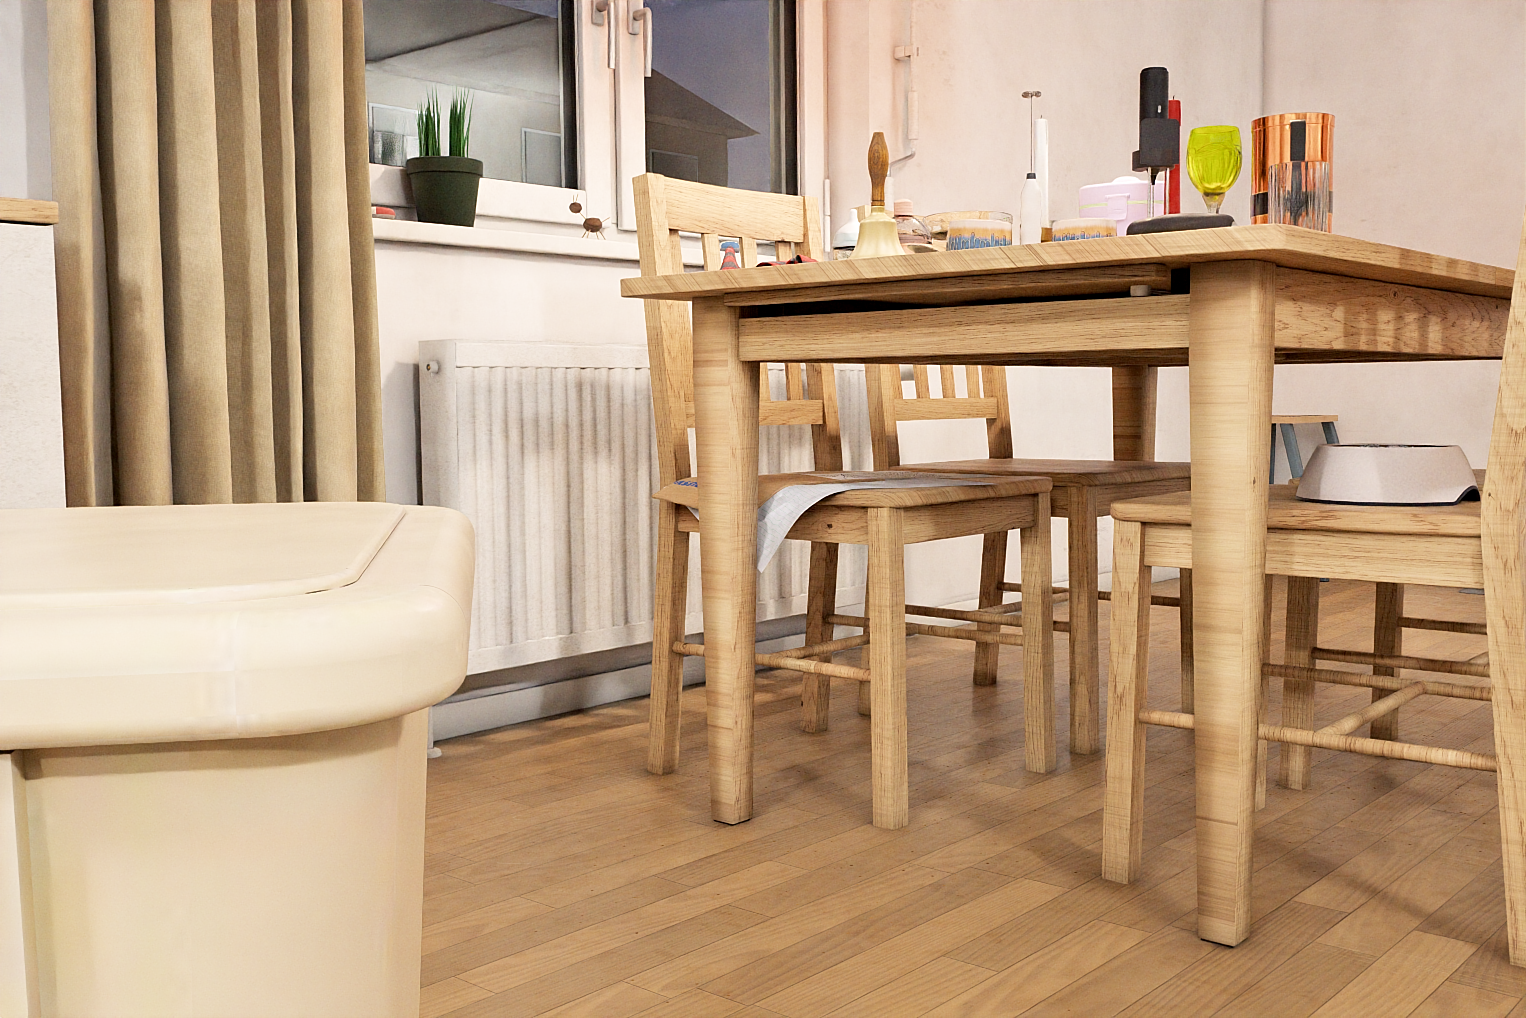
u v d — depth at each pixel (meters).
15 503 1.588
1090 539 2.402
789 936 1.618
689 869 1.850
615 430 2.677
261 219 2.012
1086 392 4.216
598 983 1.494
